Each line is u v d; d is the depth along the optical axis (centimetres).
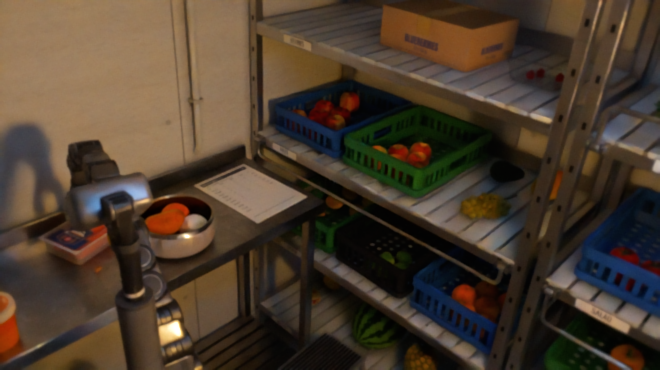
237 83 188.0
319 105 202.1
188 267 146.1
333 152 180.4
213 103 184.0
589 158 169.6
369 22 185.1
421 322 174.1
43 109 145.0
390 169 165.8
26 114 142.4
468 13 154.1
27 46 136.5
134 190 75.1
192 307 213.9
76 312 130.2
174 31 163.7
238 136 197.4
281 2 188.4
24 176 148.1
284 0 189.0
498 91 135.4
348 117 198.3
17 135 142.8
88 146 118.5
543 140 177.9
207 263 149.0
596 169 169.2
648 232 153.7
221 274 218.6
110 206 70.5
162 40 162.0
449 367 211.2
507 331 148.8
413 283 174.6
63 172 155.6
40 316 128.6
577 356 165.2
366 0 206.5
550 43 164.8
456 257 192.1
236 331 224.8
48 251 148.9
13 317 119.1
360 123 183.2
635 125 120.8
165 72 166.7
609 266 127.7
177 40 165.5
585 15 109.5
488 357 163.1
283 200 175.8
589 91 113.7
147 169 175.2
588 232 154.0
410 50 156.0
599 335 172.5
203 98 180.3
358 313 212.9
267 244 232.0
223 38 177.0
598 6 107.3
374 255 182.5
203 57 174.3
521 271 139.4
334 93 226.0
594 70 111.7
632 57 150.8
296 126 189.4
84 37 145.6
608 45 108.4
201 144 182.6
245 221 165.4
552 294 133.4
